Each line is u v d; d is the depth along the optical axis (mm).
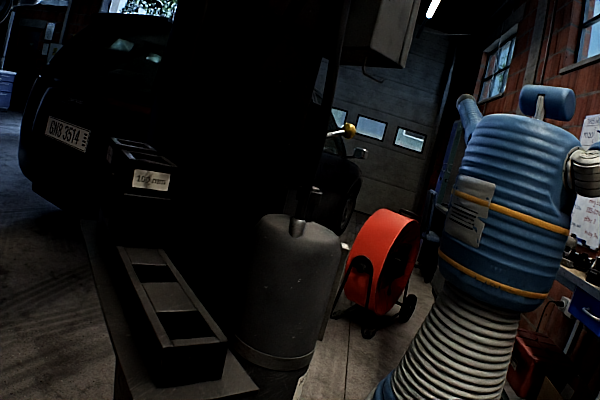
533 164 1060
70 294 1783
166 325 324
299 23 647
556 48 3107
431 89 6814
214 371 308
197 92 583
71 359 1346
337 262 622
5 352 1207
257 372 609
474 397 1196
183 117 581
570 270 1431
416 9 674
